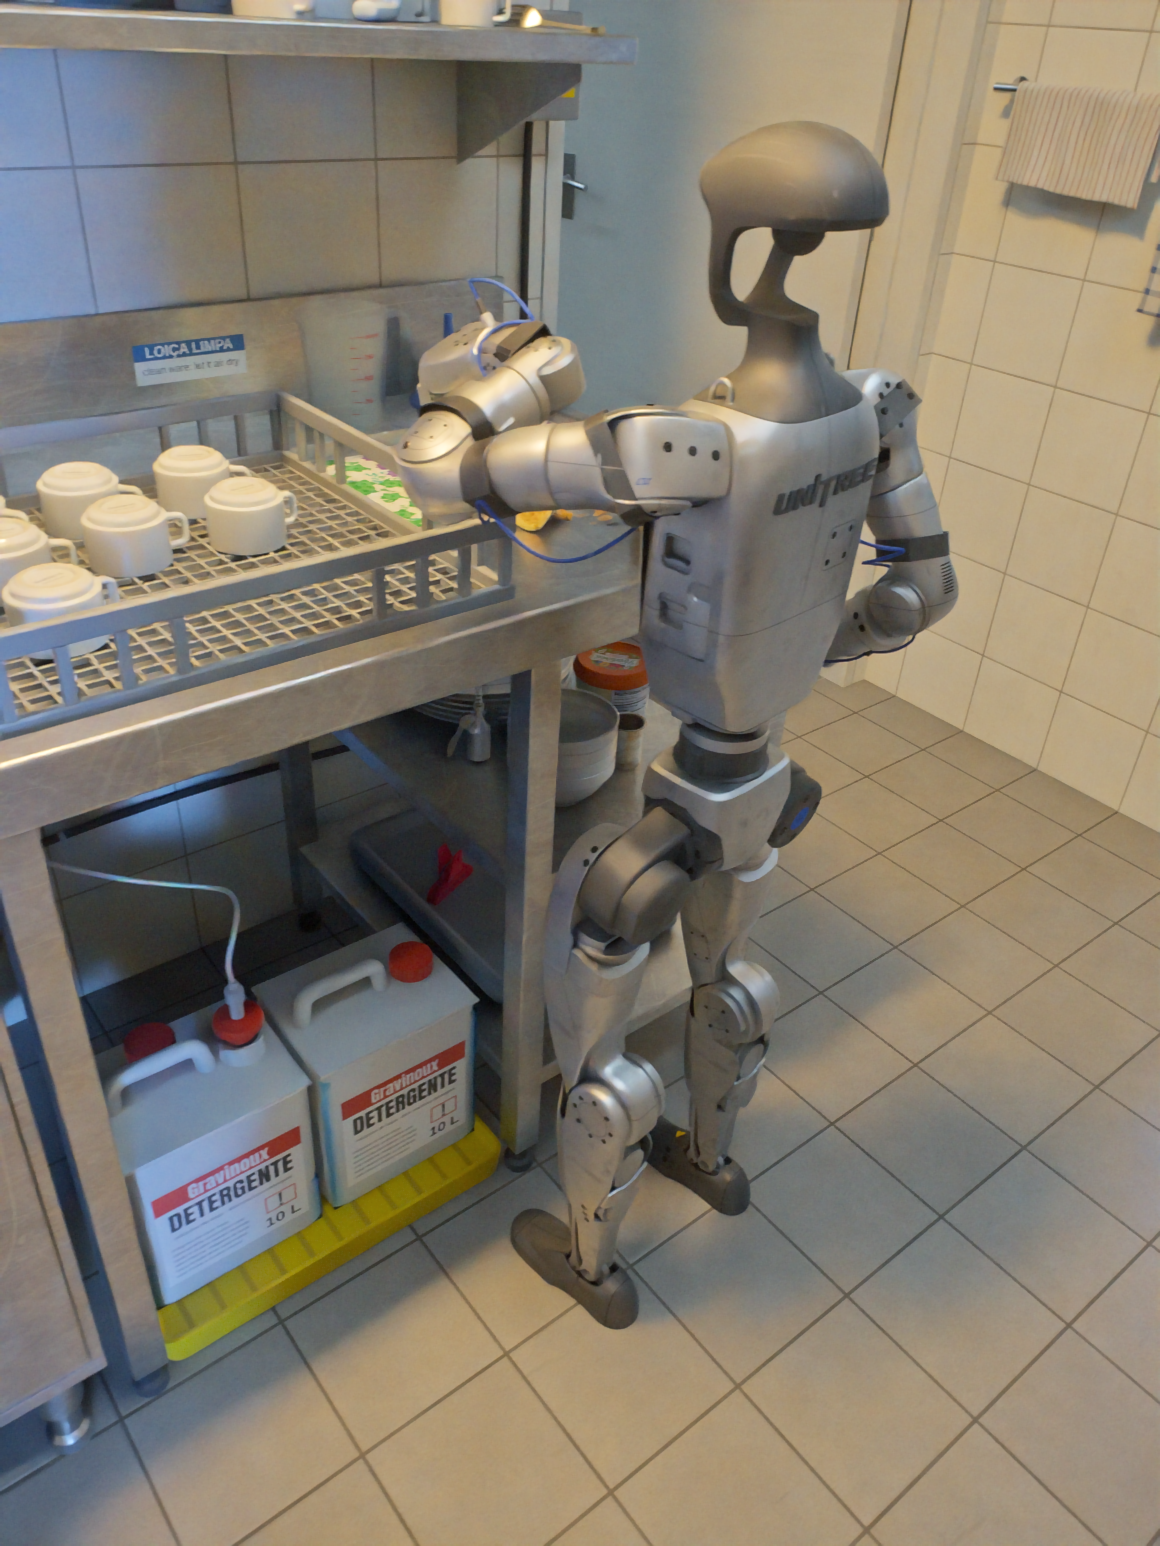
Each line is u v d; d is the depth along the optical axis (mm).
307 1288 1494
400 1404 1377
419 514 1391
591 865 1135
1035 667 2563
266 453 1475
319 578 1031
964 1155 1724
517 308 1821
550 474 904
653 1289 1518
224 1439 1334
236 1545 1244
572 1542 1263
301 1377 1398
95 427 1328
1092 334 2243
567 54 1351
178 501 1308
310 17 1211
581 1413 1379
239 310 1537
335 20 1255
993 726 2696
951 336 2478
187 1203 1357
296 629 1108
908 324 2459
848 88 2343
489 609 1141
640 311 2933
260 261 1541
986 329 2410
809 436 928
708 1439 1361
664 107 2674
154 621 950
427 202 1649
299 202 1538
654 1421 1376
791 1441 1364
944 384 2525
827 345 2579
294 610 1162
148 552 1178
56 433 1305
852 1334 1480
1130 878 2315
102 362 1461
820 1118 1768
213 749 983
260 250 1535
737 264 2677
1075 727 2530
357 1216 1545
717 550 946
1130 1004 2012
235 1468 1308
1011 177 2192
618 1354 1442
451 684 1116
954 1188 1674
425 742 1627
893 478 1072
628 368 3028
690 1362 1438
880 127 2334
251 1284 1456
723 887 1347
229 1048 1401
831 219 841
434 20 1528
